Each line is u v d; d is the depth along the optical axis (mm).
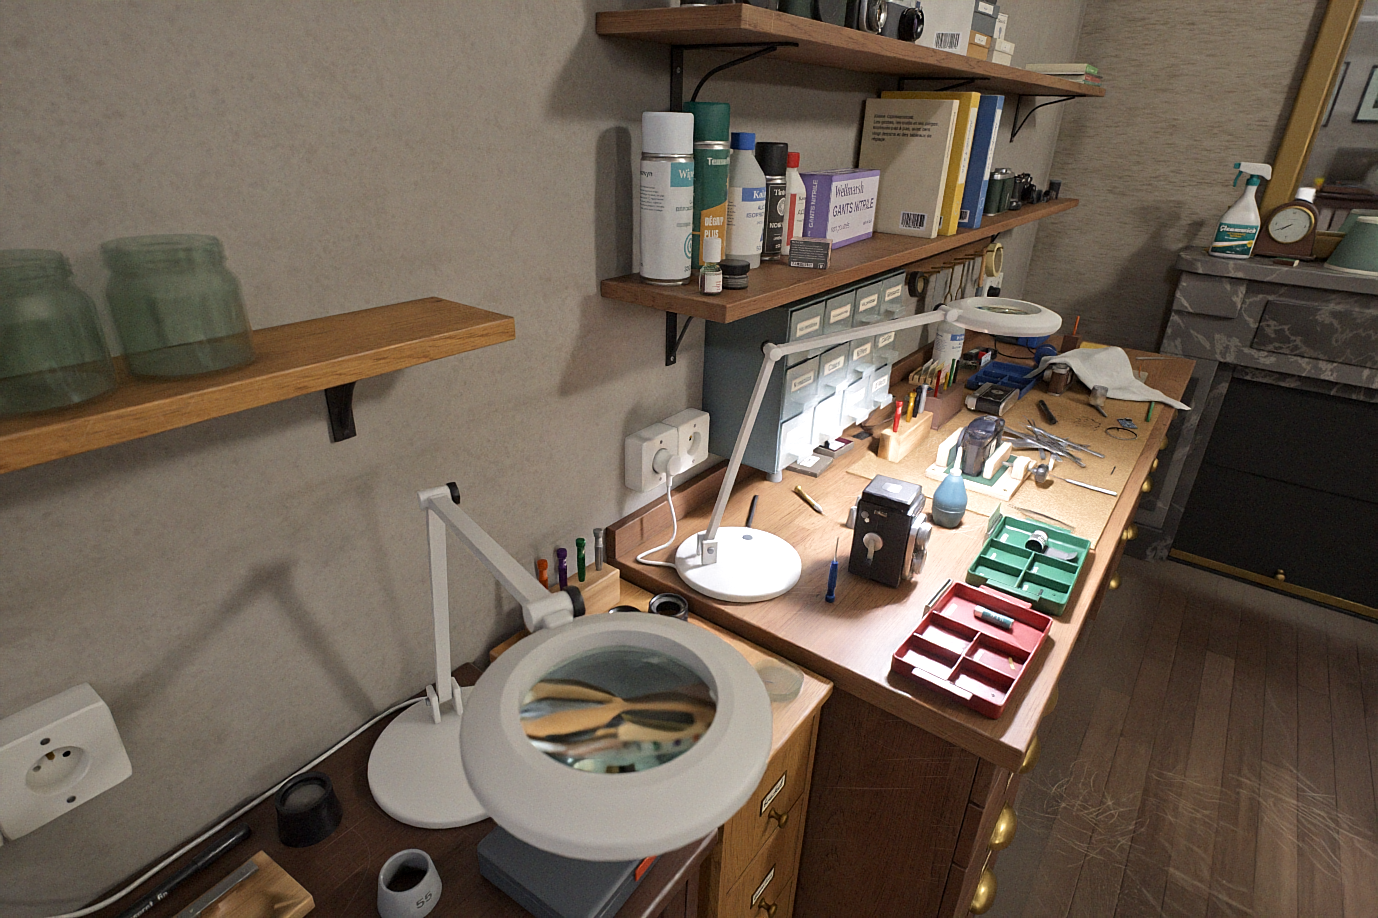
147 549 616
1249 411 2362
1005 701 842
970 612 1025
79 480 565
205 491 641
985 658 938
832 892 1100
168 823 697
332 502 741
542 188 843
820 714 998
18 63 476
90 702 586
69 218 517
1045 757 1804
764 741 355
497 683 377
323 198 652
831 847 1070
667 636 412
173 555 634
